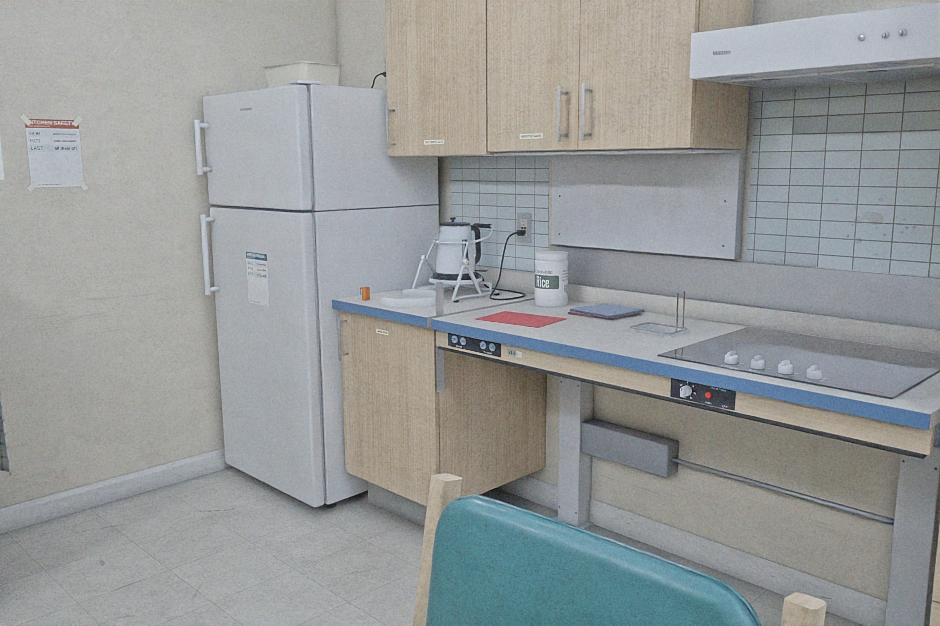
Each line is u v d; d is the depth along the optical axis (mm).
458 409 2909
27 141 3021
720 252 2594
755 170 2522
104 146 3219
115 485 3404
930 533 2220
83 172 3175
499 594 1115
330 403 3211
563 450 3119
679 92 2266
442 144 3003
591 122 2487
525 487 3391
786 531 2608
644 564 988
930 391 1834
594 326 2584
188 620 2510
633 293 2861
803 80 2141
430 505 1248
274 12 3666
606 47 2414
